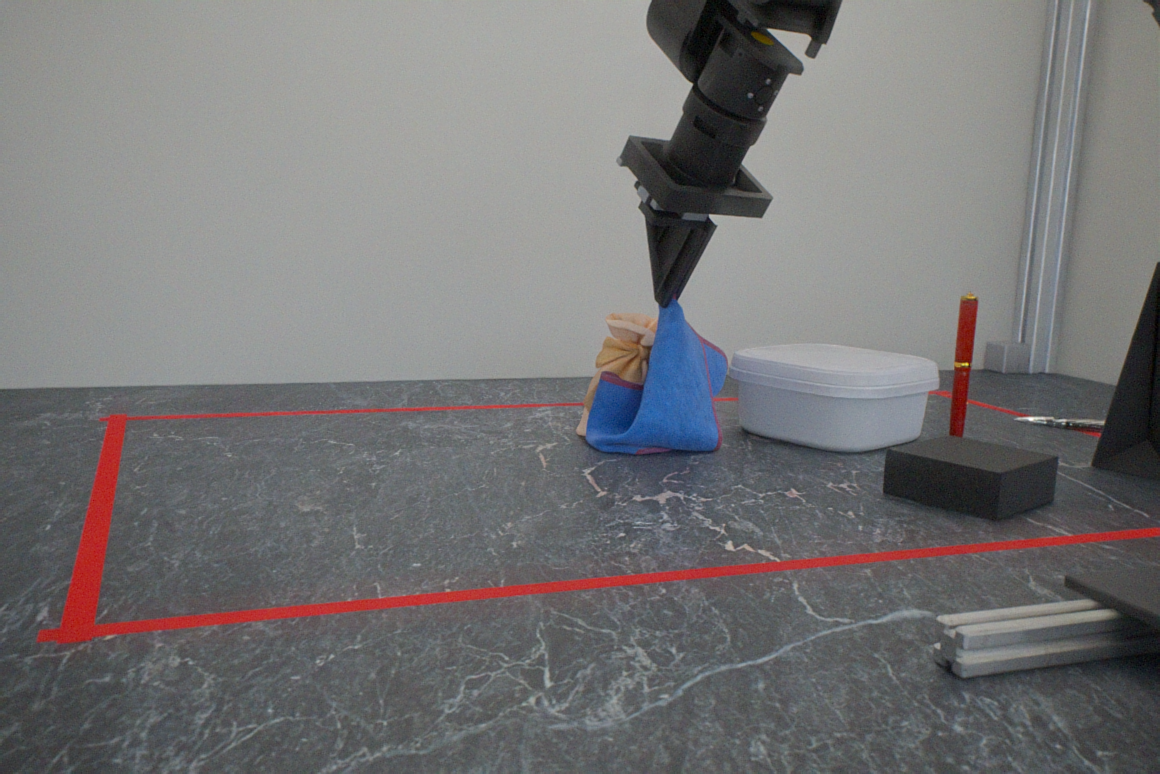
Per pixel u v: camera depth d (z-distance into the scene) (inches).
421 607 19.62
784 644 18.60
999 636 17.55
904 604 20.76
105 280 39.30
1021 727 15.93
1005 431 38.26
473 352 44.59
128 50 38.33
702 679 17.08
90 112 38.23
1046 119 52.00
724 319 48.41
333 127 41.17
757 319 49.00
